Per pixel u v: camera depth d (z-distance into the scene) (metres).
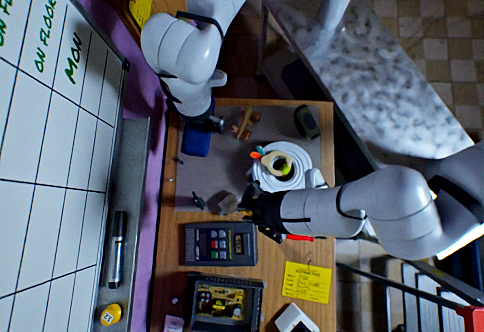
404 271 1.266
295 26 0.996
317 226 0.366
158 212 0.815
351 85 0.946
